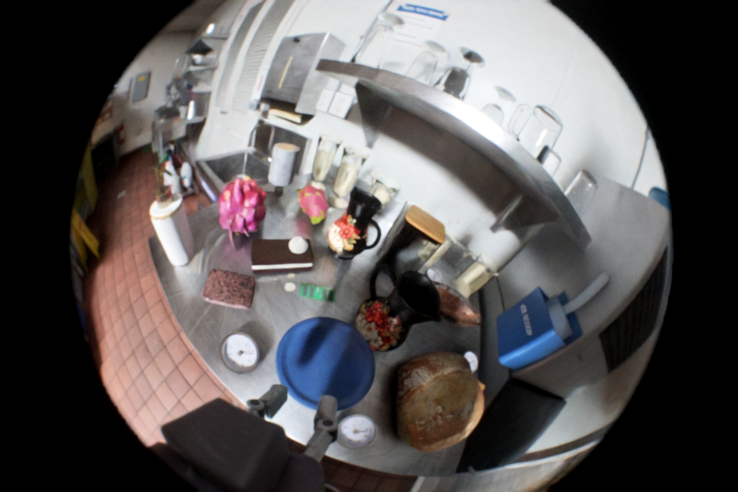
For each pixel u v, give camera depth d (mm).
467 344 362
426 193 552
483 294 547
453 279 542
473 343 371
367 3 197
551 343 157
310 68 355
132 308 316
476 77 289
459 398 162
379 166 573
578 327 135
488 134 202
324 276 349
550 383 182
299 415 151
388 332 228
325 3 205
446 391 174
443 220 570
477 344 373
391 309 218
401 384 216
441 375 199
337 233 360
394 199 586
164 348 392
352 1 194
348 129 544
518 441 147
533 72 174
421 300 243
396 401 197
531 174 195
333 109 509
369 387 149
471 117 201
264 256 270
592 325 104
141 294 432
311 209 408
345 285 356
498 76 252
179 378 351
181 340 516
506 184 416
